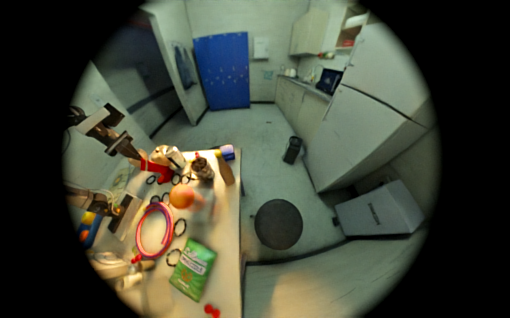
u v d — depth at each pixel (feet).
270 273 1.453
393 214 1.045
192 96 5.832
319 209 3.039
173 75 3.796
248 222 2.910
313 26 2.649
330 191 3.447
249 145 5.218
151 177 1.291
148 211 0.901
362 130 1.492
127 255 0.545
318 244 2.304
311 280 0.979
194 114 6.387
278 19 3.617
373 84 1.022
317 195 3.391
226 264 0.689
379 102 1.026
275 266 1.752
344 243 1.988
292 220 1.690
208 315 0.368
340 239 2.271
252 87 7.968
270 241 1.470
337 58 2.812
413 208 0.855
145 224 0.828
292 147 3.728
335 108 2.165
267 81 7.529
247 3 2.831
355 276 0.696
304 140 4.609
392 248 0.772
